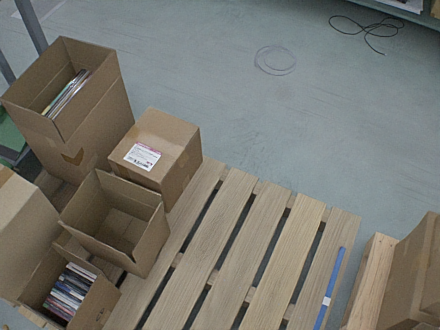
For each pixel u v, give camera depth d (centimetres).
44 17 234.1
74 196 118.0
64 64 140.0
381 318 114.9
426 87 193.6
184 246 147.3
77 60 140.7
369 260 130.1
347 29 220.4
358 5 235.0
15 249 111.0
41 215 117.0
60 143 121.2
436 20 202.3
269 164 167.7
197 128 137.1
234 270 131.0
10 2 247.9
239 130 178.4
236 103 187.7
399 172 164.2
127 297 126.0
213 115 183.7
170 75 199.5
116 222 140.5
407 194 157.9
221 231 139.2
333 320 130.3
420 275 98.5
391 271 125.0
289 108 185.5
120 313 123.0
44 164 146.1
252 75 198.5
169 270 140.5
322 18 226.4
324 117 182.1
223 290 127.1
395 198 157.0
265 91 192.0
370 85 194.1
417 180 161.6
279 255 133.7
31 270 122.4
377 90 192.1
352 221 140.2
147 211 130.6
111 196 134.5
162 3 237.1
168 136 135.3
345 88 192.8
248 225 140.3
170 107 187.0
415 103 187.0
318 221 140.6
